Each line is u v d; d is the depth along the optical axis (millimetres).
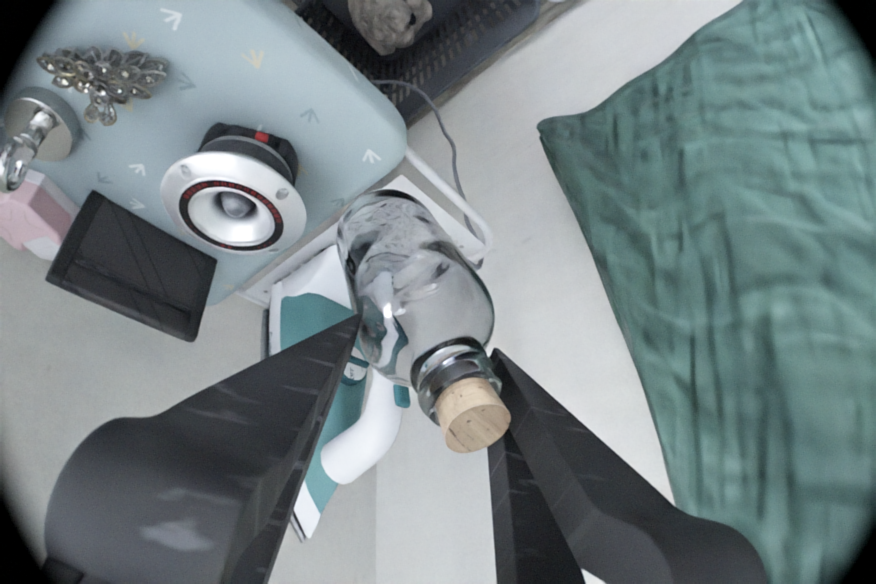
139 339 452
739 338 335
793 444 273
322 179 348
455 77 908
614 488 72
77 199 339
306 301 449
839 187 326
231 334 549
